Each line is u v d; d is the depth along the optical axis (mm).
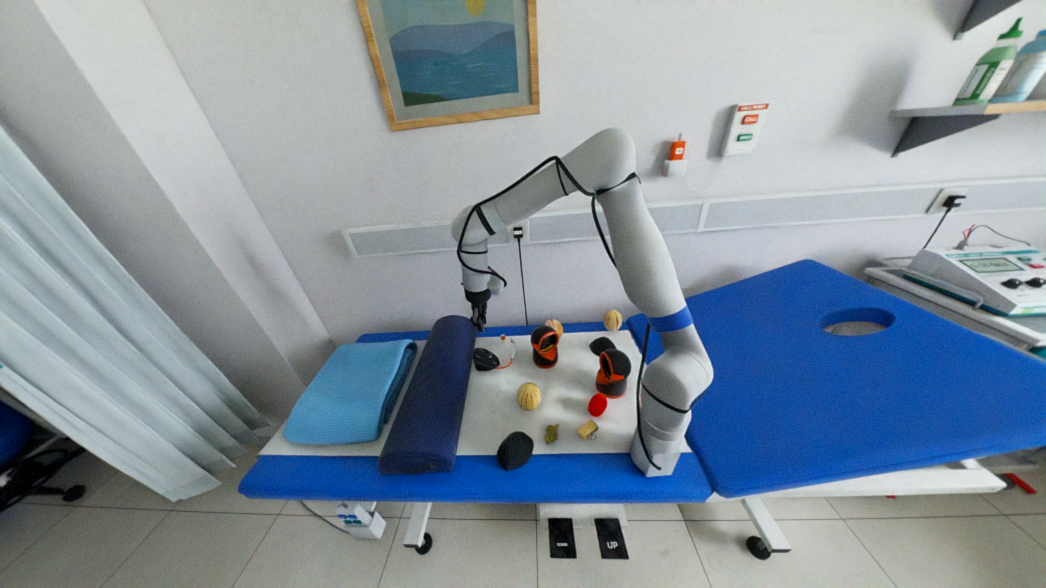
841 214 938
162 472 950
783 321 823
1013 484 988
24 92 651
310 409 789
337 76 823
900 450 508
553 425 763
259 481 703
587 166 448
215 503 1278
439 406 751
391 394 856
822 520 1019
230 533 1164
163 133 780
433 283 1210
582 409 797
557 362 971
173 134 803
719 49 756
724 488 588
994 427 475
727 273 1126
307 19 754
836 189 908
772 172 918
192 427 1041
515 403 837
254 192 1022
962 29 701
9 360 667
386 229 1037
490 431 765
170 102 798
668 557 978
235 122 898
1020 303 690
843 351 685
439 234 1039
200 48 794
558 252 1108
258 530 1166
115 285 861
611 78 803
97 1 650
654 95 820
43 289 719
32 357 683
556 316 1280
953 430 496
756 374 738
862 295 774
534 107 836
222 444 1118
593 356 981
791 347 752
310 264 1182
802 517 1034
